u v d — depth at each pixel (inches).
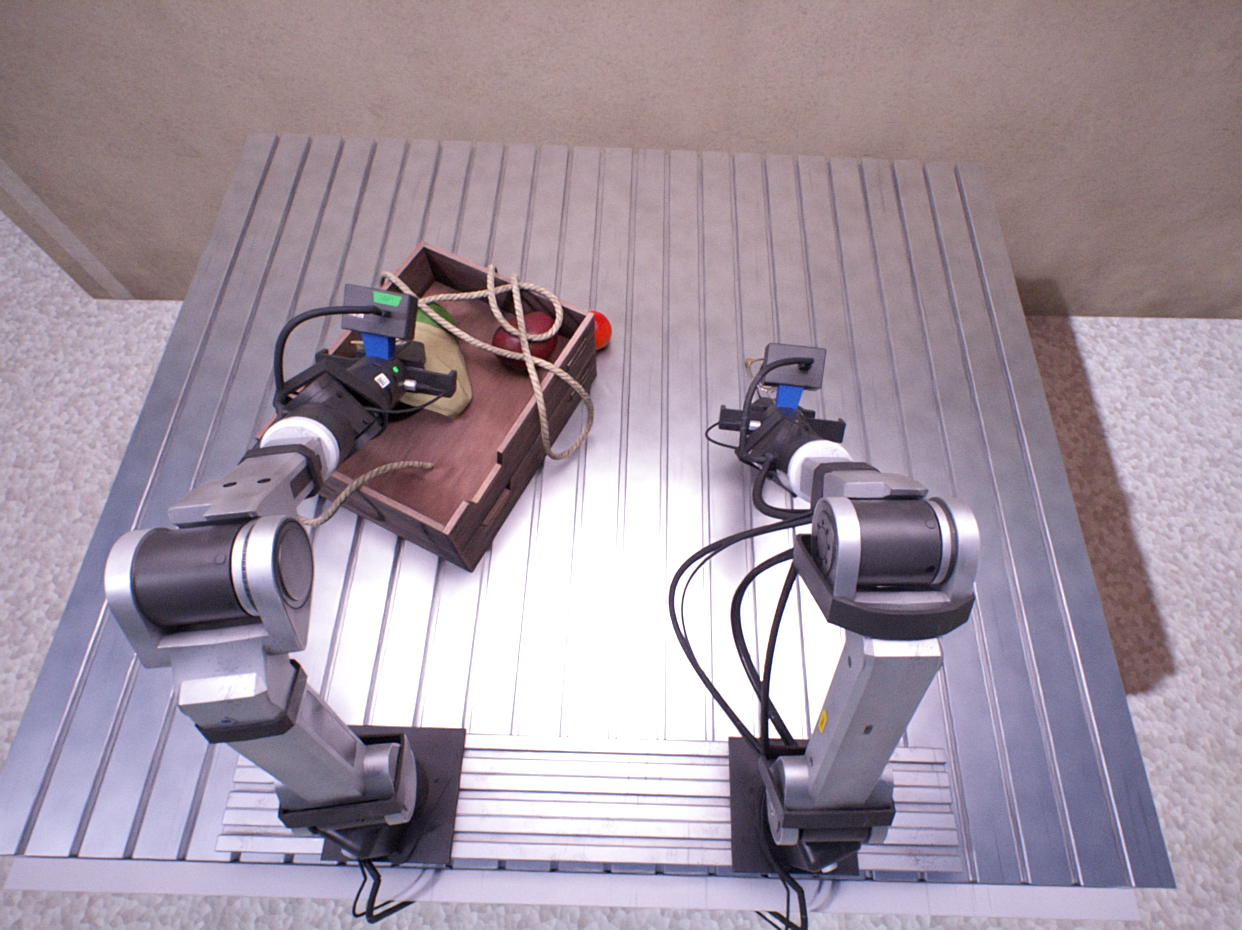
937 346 40.61
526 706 31.33
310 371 24.88
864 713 18.59
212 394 37.83
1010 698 32.09
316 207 43.89
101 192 63.19
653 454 37.02
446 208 44.17
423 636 32.54
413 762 24.76
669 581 34.03
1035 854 29.35
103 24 49.49
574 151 46.72
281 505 17.70
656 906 28.25
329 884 28.26
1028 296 76.39
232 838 27.37
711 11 48.71
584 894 28.36
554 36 50.29
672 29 49.84
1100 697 32.23
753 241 43.71
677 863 27.44
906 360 40.12
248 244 42.44
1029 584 34.49
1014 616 33.77
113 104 55.19
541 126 57.02
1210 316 79.59
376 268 42.13
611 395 38.53
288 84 53.65
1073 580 34.65
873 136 57.91
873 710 18.49
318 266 41.86
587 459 36.78
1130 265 71.96
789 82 53.54
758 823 27.03
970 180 46.61
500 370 35.63
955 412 38.69
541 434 34.51
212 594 15.34
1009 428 38.35
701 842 28.02
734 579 34.17
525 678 31.86
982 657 33.34
